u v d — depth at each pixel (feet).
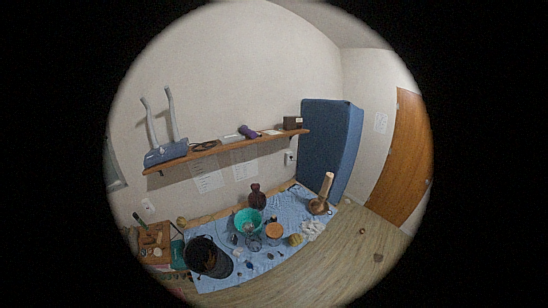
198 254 1.213
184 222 1.932
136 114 0.880
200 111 1.716
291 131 2.450
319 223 2.130
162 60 0.775
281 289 1.869
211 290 0.754
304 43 2.165
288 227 2.228
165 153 1.165
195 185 2.138
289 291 1.758
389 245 1.756
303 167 3.678
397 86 1.633
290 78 2.489
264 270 1.321
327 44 2.621
